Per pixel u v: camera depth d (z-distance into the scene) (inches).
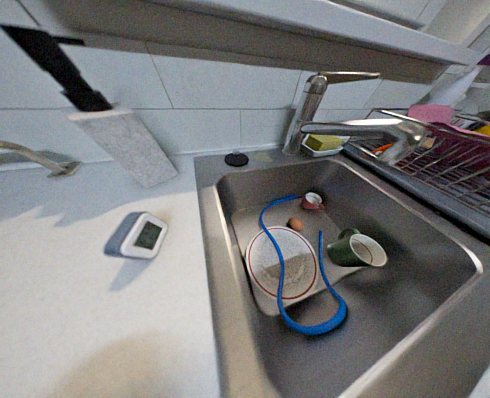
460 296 5.67
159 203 7.97
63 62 4.39
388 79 12.97
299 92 11.15
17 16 5.08
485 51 13.71
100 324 4.31
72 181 8.66
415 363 4.20
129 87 7.64
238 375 3.77
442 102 15.17
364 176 11.78
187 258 5.93
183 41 7.04
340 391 3.85
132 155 6.95
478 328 4.94
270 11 5.99
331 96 12.47
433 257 8.53
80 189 8.24
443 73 14.68
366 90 13.20
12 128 7.48
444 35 13.15
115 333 4.20
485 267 6.68
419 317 5.28
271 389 3.68
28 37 3.78
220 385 3.62
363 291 8.60
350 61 10.64
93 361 3.79
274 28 7.58
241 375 3.77
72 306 4.55
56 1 5.20
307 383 4.34
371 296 7.77
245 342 4.22
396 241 10.50
